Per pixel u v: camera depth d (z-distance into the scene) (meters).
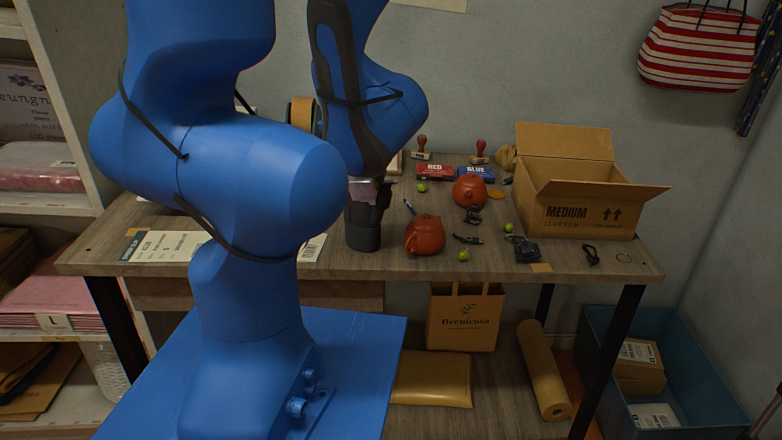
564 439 1.521
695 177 1.691
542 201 1.089
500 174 1.406
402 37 1.294
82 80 0.959
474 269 1.012
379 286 1.029
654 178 1.669
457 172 1.366
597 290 1.941
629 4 1.327
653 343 1.946
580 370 1.975
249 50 0.405
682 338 1.936
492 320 1.679
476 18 1.293
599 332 2.017
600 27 1.351
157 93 0.407
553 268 1.053
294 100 1.210
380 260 0.994
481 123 1.465
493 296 1.614
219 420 0.539
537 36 1.342
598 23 1.344
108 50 1.042
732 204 1.734
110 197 1.063
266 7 0.405
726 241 1.761
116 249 0.912
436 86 1.382
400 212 1.158
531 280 1.043
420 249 1.005
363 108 0.630
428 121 1.438
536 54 1.369
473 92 1.407
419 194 1.243
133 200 1.050
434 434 1.460
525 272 1.029
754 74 1.498
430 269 0.991
